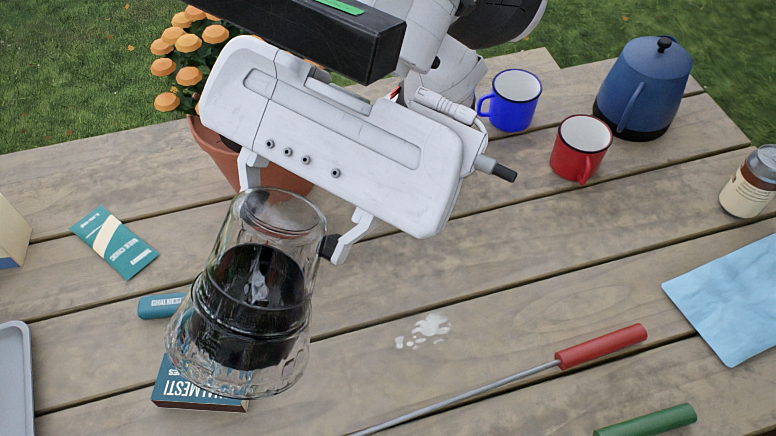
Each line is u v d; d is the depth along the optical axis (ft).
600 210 3.076
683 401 2.472
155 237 2.985
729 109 7.024
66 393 2.503
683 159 3.296
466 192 3.152
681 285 2.746
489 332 2.664
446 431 2.402
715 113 3.507
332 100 1.255
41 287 2.813
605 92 3.314
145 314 2.659
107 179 3.217
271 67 1.282
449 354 2.602
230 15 0.907
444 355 2.599
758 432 2.404
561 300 2.760
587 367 2.629
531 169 3.248
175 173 3.241
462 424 2.419
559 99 3.581
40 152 4.708
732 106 7.054
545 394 2.492
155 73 2.374
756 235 2.977
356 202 1.252
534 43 7.741
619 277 2.834
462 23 1.510
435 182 1.193
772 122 6.890
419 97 1.237
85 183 3.201
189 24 2.524
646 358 2.587
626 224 3.022
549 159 3.292
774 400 2.473
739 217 3.011
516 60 5.369
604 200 3.116
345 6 0.855
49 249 2.944
